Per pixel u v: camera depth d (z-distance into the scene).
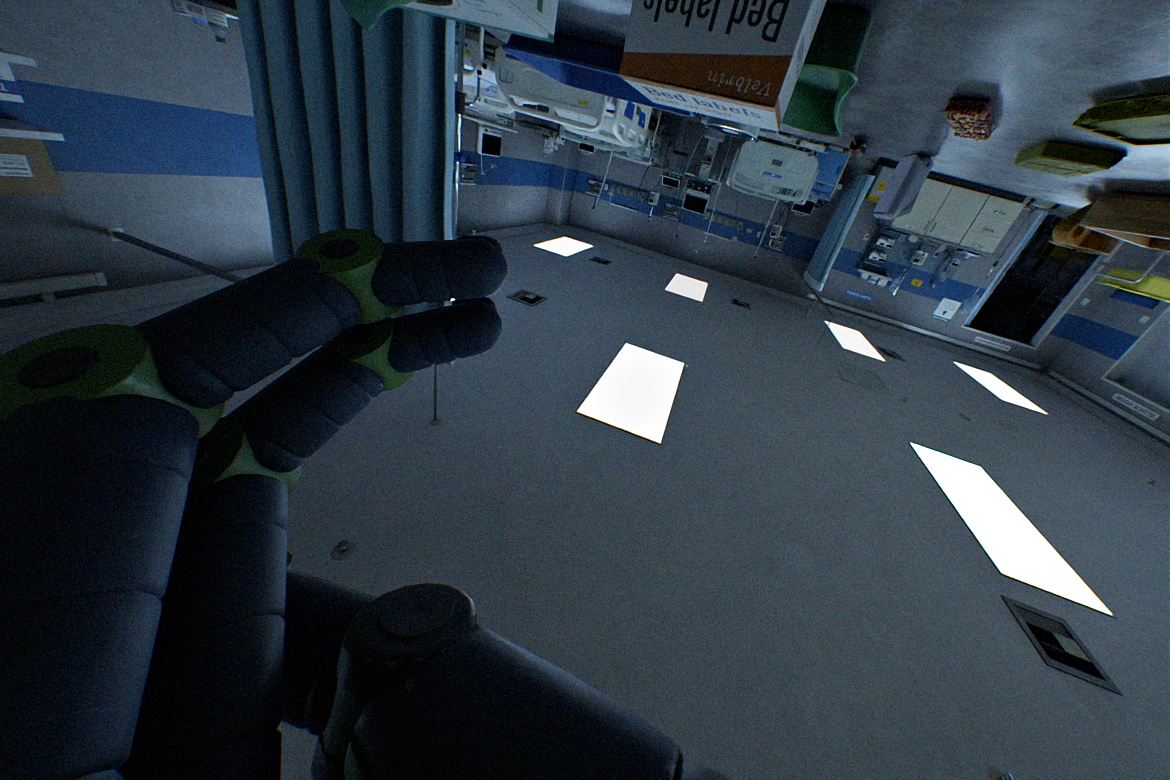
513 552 1.520
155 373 0.052
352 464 1.689
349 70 1.384
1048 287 7.762
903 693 1.420
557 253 5.755
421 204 1.513
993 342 6.435
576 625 1.345
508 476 1.846
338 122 1.554
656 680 1.260
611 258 6.382
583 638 1.315
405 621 0.064
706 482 2.159
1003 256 5.954
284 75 1.442
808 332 5.419
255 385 1.952
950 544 2.215
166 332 0.054
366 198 1.625
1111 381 5.387
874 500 2.400
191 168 2.324
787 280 6.899
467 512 1.624
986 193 5.297
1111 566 2.413
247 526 0.059
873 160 5.781
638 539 1.718
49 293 1.957
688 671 1.307
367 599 0.070
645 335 3.825
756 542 1.871
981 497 2.729
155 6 1.991
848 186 5.919
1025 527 2.540
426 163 1.458
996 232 5.387
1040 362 6.377
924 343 6.612
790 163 4.206
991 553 2.225
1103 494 3.269
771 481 2.310
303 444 0.071
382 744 0.050
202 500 0.058
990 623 1.796
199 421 0.059
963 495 2.693
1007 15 0.226
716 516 1.954
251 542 0.058
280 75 1.436
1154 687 1.713
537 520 1.674
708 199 6.282
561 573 1.495
